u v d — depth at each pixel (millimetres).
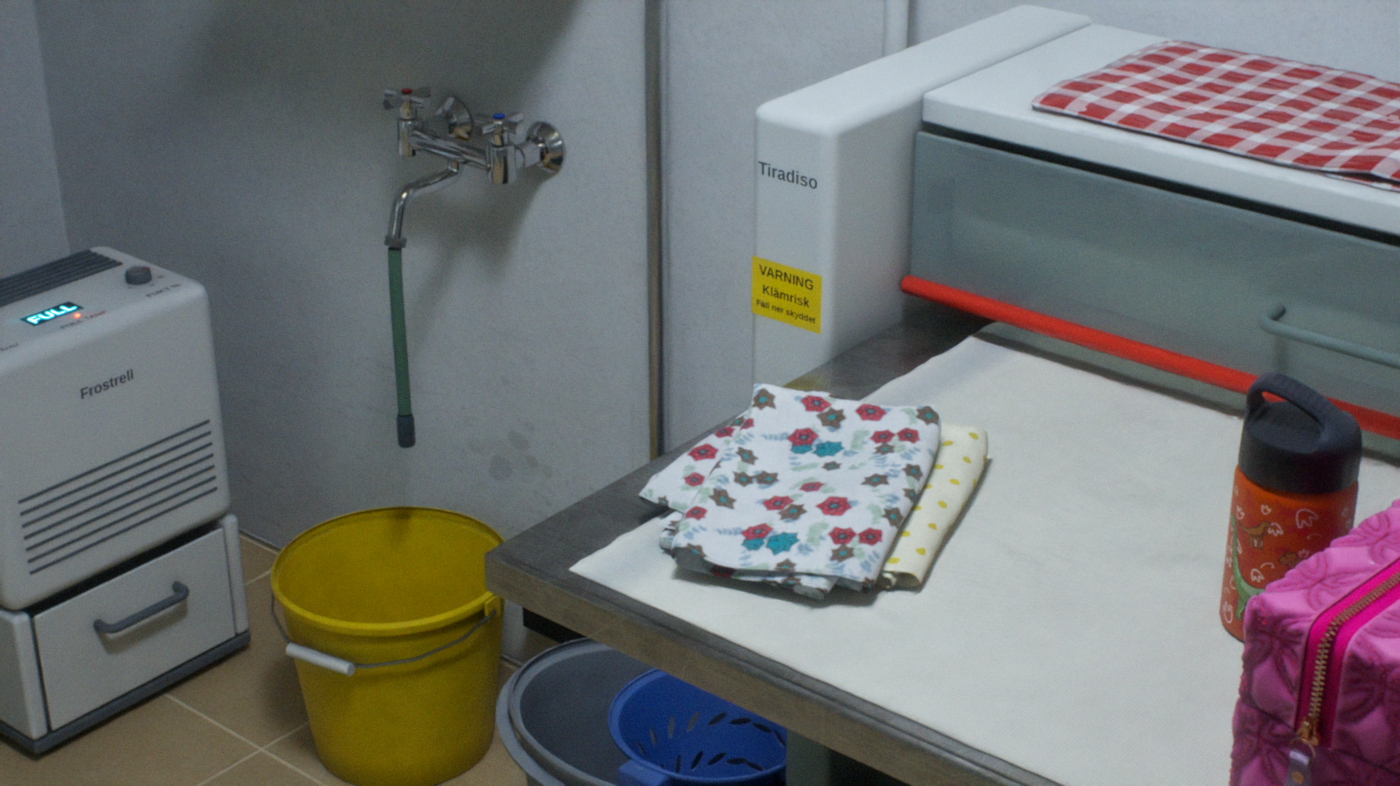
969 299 1687
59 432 2482
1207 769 1174
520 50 2416
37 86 3071
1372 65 1764
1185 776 1168
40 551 2508
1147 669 1269
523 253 2527
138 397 2560
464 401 2693
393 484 2851
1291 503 1237
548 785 2154
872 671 1267
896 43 1998
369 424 2841
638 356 2458
